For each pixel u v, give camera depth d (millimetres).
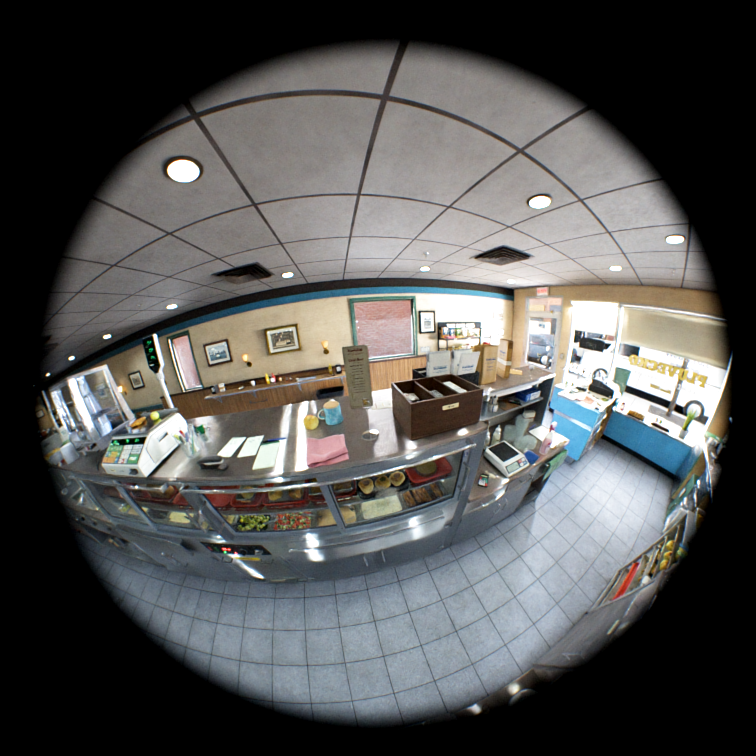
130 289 712
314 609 767
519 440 1287
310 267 1955
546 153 270
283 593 847
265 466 555
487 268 2255
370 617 740
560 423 1933
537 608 536
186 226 525
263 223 827
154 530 466
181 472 466
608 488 1168
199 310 2278
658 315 937
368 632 632
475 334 3684
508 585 791
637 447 1288
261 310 2652
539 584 698
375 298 3080
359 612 776
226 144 216
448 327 3510
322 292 2819
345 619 719
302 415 943
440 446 680
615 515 855
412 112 242
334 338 3145
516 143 283
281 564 764
